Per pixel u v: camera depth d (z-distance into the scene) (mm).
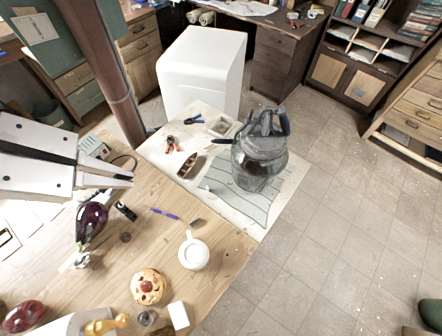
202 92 1050
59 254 604
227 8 1639
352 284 1283
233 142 584
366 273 1316
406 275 1305
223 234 653
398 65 1684
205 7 1688
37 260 591
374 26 1493
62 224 652
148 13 1488
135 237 642
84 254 597
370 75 1718
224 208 716
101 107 2057
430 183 1678
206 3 1689
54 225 649
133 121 840
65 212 673
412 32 1413
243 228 684
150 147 834
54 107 1776
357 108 2064
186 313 539
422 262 1348
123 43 1493
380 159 1795
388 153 1834
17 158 215
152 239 640
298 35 1430
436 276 1304
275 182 765
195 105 954
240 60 1183
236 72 1163
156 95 2136
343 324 1168
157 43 1747
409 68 1623
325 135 1911
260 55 1759
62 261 594
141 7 1500
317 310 1211
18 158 216
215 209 714
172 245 633
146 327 519
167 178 745
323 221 1504
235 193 742
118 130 1898
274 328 1166
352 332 1146
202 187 751
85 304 539
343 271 1327
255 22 1534
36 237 626
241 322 1184
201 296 565
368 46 1601
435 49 1298
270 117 504
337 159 1779
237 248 633
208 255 544
